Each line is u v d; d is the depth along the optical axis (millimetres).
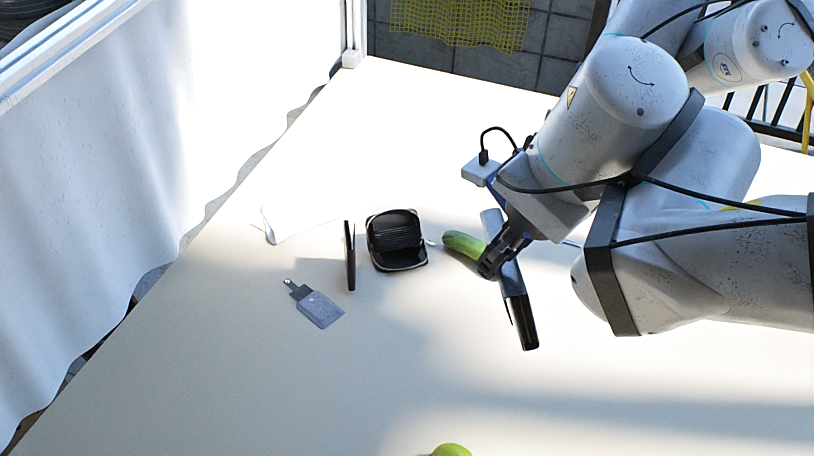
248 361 1337
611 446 1209
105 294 1342
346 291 1451
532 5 3198
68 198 1192
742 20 861
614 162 698
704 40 933
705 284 580
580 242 1537
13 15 3686
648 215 620
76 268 1254
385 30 3575
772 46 848
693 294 584
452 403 1269
